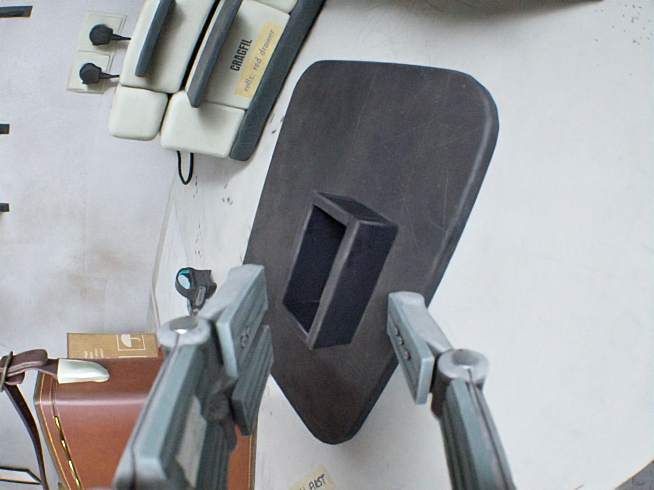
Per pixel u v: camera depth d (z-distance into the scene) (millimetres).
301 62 274
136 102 233
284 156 257
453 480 60
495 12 129
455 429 67
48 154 480
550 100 114
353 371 186
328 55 242
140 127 250
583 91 100
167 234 635
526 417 116
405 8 179
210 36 214
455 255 154
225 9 196
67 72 408
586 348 100
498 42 131
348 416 186
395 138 170
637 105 80
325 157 216
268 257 268
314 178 224
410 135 162
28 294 627
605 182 97
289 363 238
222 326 86
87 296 737
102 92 467
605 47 86
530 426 113
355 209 167
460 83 137
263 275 129
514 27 122
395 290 166
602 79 91
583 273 104
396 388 177
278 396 274
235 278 116
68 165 521
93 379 228
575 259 108
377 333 173
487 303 139
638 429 72
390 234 164
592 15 87
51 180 516
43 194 521
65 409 187
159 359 304
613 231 94
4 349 662
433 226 150
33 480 1262
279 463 271
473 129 133
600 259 99
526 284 125
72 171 533
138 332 912
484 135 129
